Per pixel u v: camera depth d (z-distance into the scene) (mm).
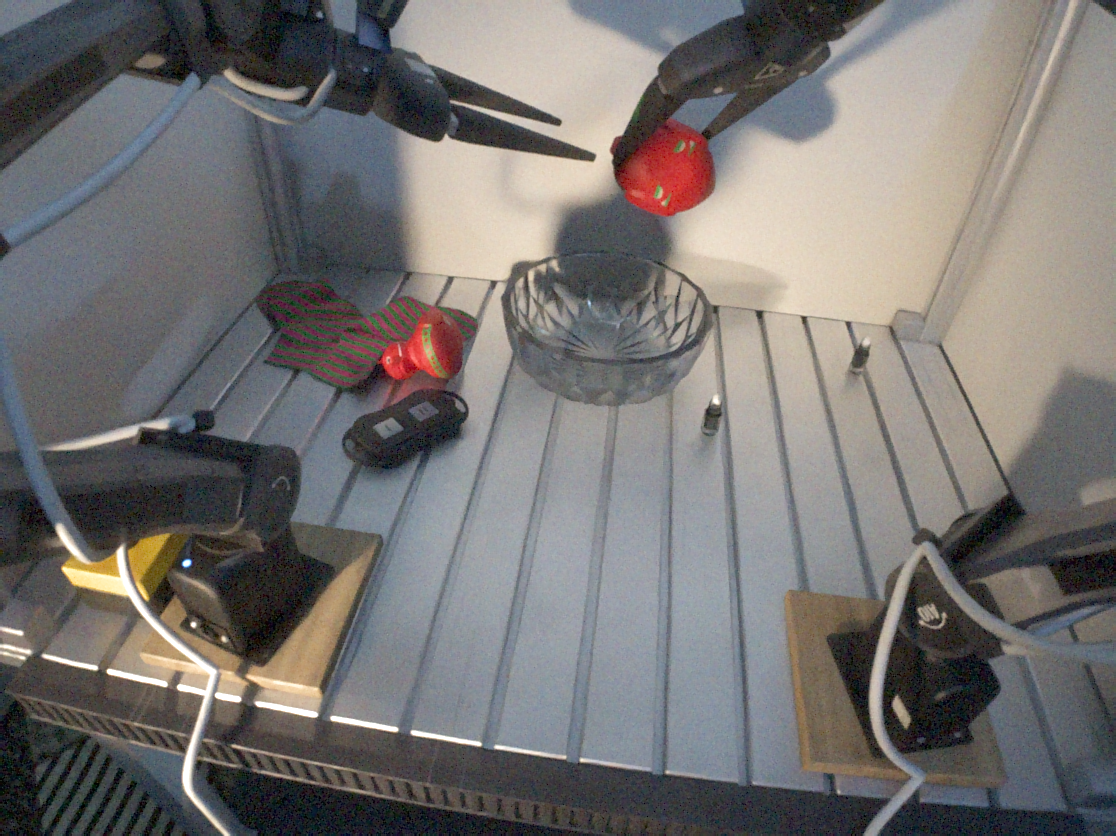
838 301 869
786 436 710
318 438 678
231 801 901
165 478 350
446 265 916
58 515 267
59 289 545
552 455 676
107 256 596
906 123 718
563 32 711
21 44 242
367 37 416
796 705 485
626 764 452
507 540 593
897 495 651
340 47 409
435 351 706
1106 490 524
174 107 302
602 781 446
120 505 318
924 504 643
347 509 611
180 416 443
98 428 612
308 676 475
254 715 468
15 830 1026
